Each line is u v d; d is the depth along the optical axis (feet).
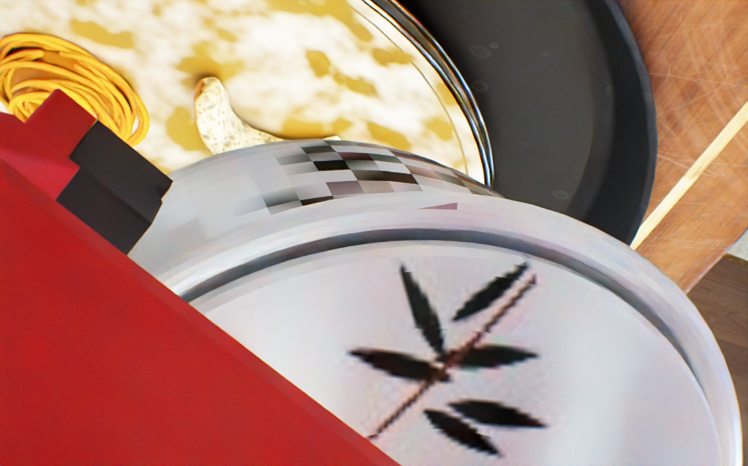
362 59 1.727
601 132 1.872
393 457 0.483
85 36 1.791
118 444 0.254
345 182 0.531
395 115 1.798
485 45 1.781
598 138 1.881
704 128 1.856
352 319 0.469
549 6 1.717
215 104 1.779
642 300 0.512
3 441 0.230
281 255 0.472
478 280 0.479
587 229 0.494
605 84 1.804
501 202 0.481
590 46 1.759
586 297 0.495
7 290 0.269
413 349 0.477
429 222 0.473
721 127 1.850
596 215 1.972
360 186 0.529
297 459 0.298
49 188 0.422
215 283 0.470
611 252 0.498
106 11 1.752
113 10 1.749
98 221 0.433
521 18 1.738
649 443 0.522
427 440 0.485
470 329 0.481
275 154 0.556
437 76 1.694
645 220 2.012
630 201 1.888
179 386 0.287
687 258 2.062
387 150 0.573
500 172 1.957
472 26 1.760
